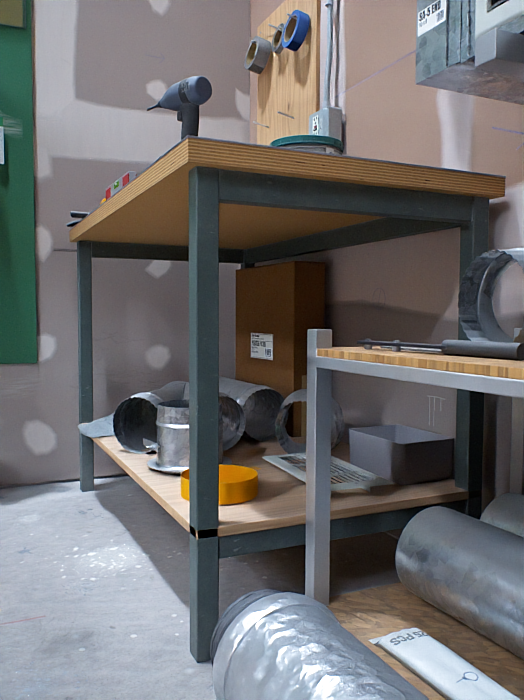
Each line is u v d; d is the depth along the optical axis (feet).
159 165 3.731
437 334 4.898
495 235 4.341
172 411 4.654
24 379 7.020
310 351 3.357
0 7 6.662
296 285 6.041
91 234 6.238
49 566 4.863
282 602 2.840
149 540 5.434
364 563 4.949
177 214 4.980
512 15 2.971
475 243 4.179
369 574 4.738
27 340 6.971
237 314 7.224
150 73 7.414
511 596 2.742
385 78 5.424
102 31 7.162
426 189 3.959
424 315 5.031
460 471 4.327
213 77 7.737
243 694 2.569
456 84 3.640
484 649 2.981
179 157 3.390
